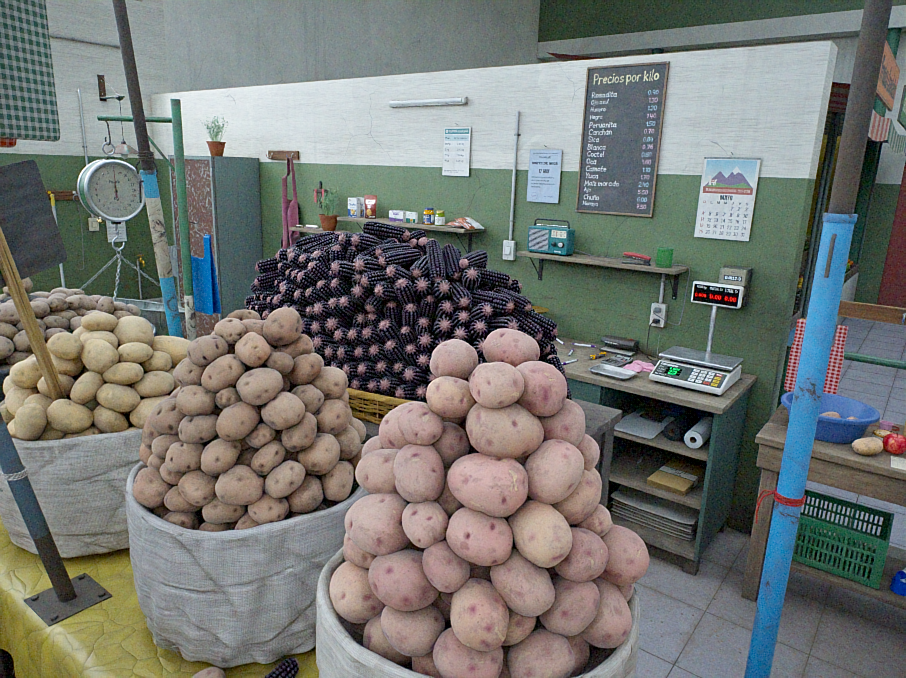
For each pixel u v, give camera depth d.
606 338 3.545
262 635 1.105
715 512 3.094
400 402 1.491
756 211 3.080
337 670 0.850
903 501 2.402
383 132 4.406
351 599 0.861
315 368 1.169
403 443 0.910
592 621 0.829
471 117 3.955
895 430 2.765
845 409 2.790
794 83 2.891
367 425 1.550
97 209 2.584
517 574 0.774
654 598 2.840
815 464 2.564
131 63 1.703
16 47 1.151
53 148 5.507
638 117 3.329
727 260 3.199
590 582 0.819
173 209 5.373
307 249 1.840
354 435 1.202
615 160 3.443
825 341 0.959
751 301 3.166
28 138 1.193
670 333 3.441
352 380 1.575
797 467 1.014
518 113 3.735
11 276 1.285
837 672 2.446
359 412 1.614
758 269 3.120
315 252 1.696
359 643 0.911
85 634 1.212
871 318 2.786
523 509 0.802
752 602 2.835
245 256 5.320
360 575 0.877
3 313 1.736
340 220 4.815
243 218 5.241
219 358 1.107
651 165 3.332
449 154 4.091
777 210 3.024
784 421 2.828
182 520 1.091
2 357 1.695
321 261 1.696
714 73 3.083
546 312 3.881
